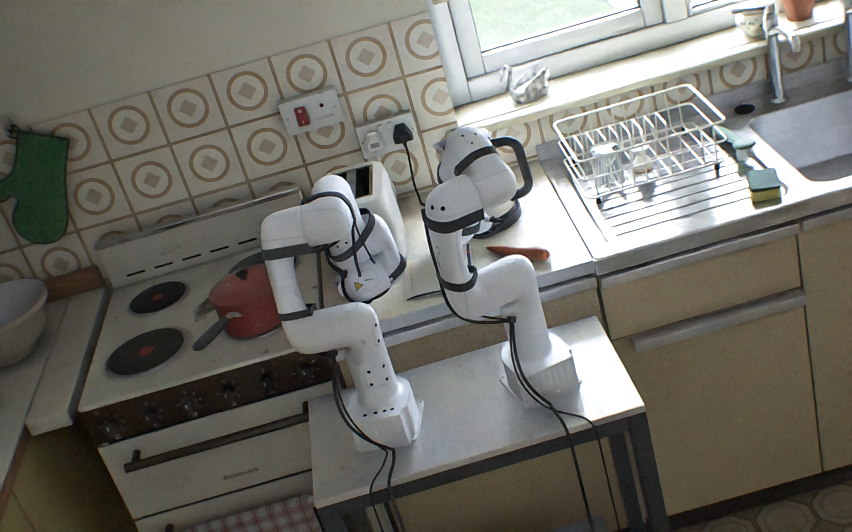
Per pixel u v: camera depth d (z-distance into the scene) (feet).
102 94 8.814
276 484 8.322
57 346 8.742
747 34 9.407
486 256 8.241
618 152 8.327
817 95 9.232
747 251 7.996
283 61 8.853
